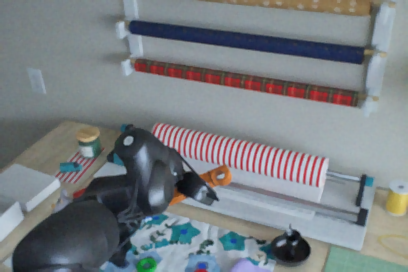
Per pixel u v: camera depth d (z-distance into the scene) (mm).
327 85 1493
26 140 2310
